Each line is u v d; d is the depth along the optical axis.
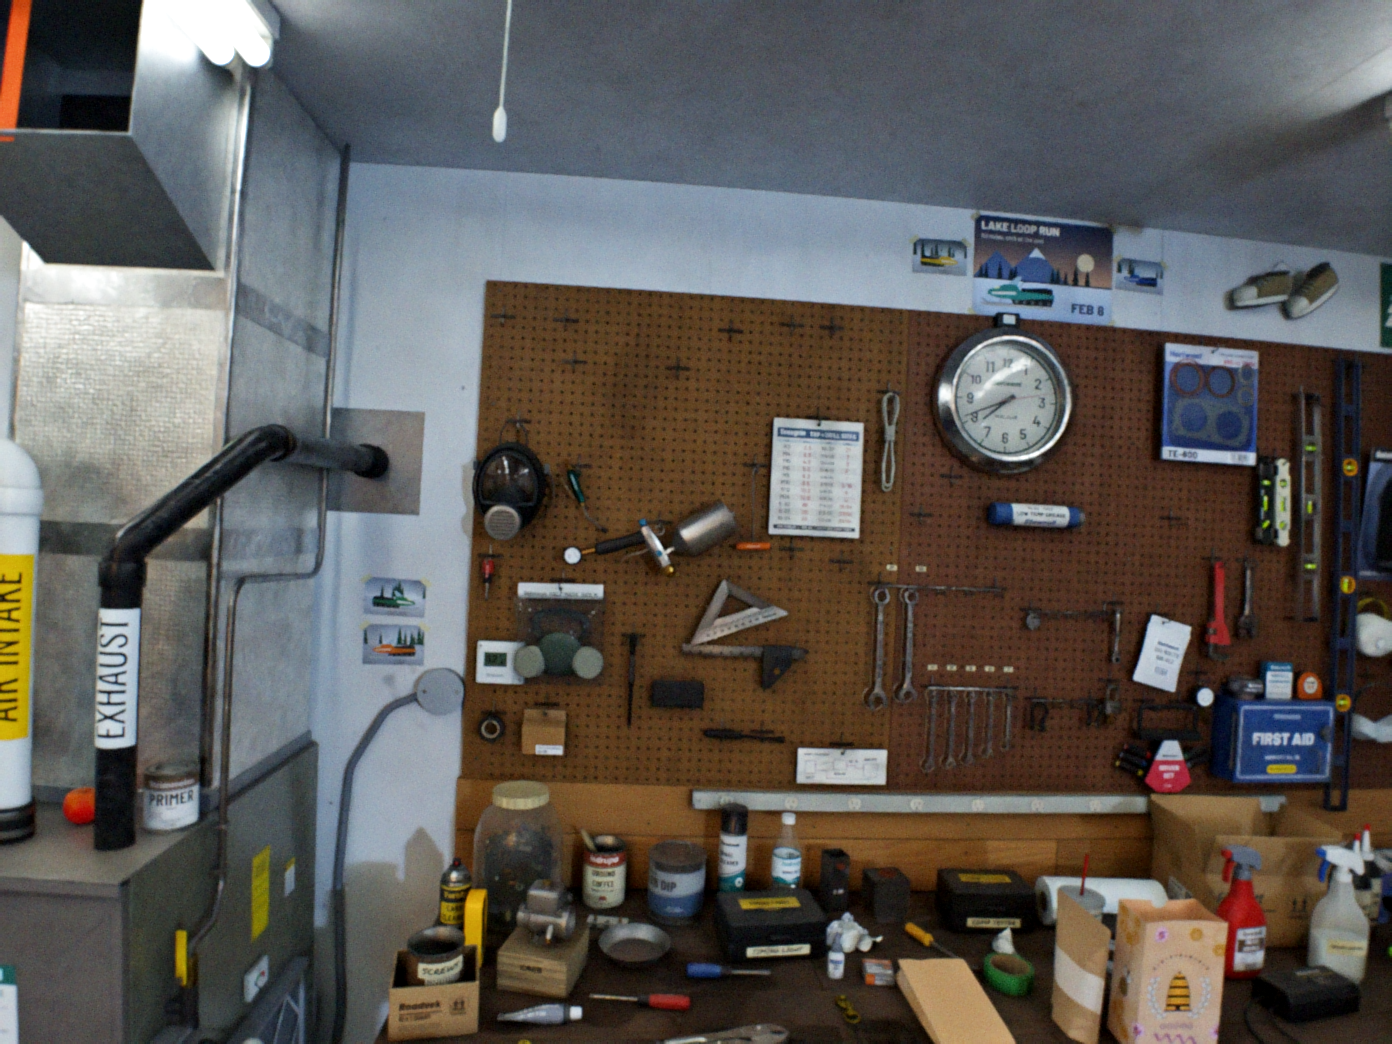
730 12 1.270
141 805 1.366
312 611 1.821
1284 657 2.031
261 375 1.512
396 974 1.392
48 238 1.303
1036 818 1.980
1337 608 1.992
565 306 1.900
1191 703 2.011
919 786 1.957
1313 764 1.935
